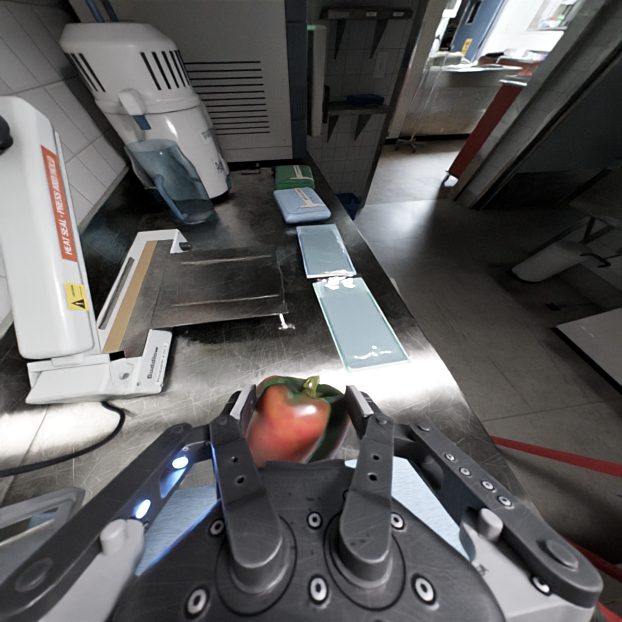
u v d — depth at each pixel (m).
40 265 0.210
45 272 0.212
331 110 1.227
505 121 1.698
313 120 0.802
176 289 0.351
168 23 0.510
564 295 1.495
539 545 0.053
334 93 1.355
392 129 3.294
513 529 0.056
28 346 0.208
